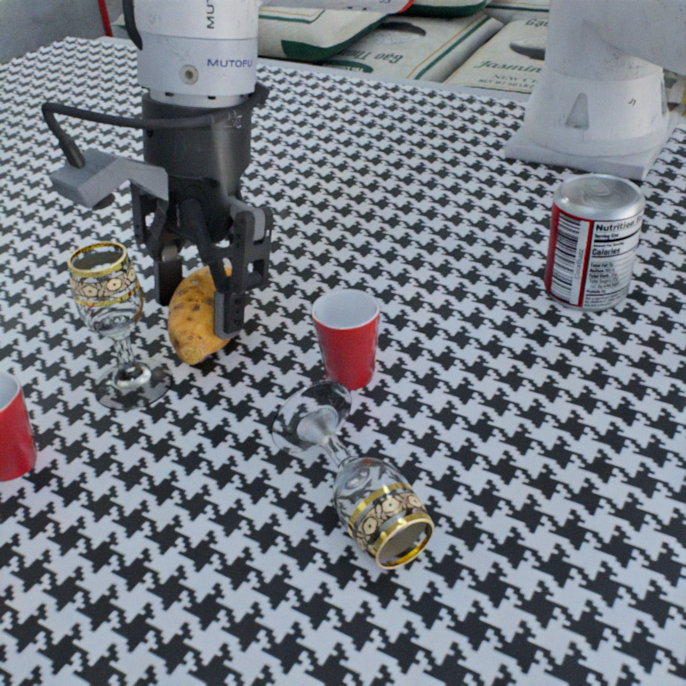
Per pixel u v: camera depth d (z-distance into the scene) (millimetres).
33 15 2599
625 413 546
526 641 416
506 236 739
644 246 712
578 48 782
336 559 464
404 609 435
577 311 641
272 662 415
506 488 499
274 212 802
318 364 607
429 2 2154
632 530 468
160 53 505
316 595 446
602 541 463
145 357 626
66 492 518
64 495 516
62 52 1261
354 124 967
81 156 503
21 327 669
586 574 446
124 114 1037
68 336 655
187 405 579
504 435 536
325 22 1896
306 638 425
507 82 1793
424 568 456
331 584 451
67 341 649
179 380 602
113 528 492
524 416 549
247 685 406
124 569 467
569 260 617
